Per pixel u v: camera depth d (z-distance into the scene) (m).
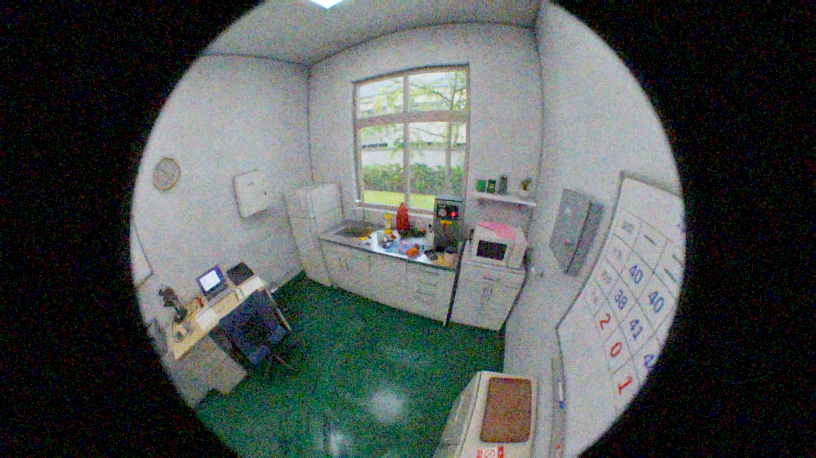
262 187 1.590
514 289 1.441
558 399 0.342
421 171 7.076
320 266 2.242
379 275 1.907
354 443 0.732
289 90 1.548
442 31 1.004
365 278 2.025
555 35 0.397
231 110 0.990
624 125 0.235
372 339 1.721
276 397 0.935
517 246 1.321
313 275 2.440
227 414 0.518
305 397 1.029
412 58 1.266
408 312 2.082
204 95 0.601
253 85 1.075
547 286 0.930
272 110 1.469
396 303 2.004
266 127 1.493
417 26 1.030
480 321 1.748
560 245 0.720
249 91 1.072
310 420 0.839
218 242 1.256
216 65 0.510
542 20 0.415
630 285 0.249
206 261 1.118
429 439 0.795
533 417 0.427
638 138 0.185
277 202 1.955
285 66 1.299
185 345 0.492
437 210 1.647
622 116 0.228
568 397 0.317
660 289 0.121
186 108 0.481
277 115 1.563
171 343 0.425
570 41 0.300
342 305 2.149
